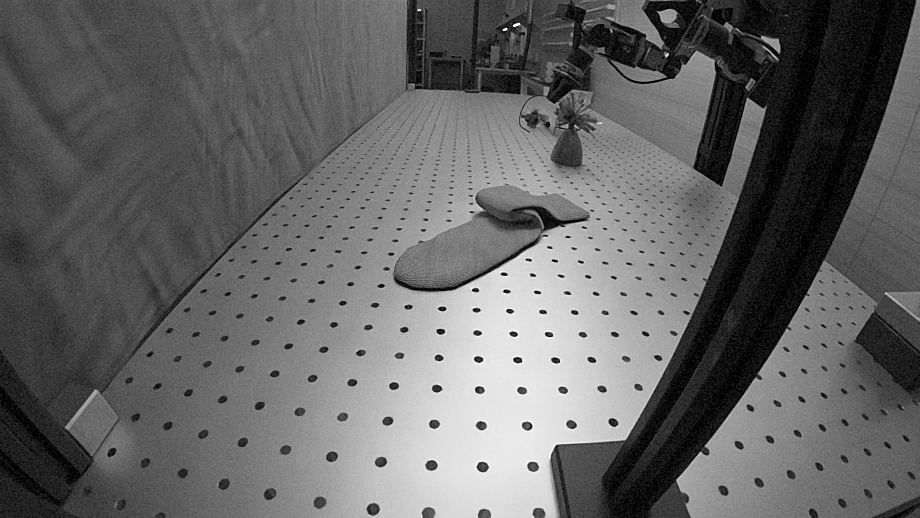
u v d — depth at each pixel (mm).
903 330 197
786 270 72
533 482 163
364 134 762
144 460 149
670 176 625
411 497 155
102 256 186
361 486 158
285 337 242
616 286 314
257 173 396
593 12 2159
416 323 264
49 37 128
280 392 201
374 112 955
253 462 160
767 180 74
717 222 455
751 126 960
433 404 204
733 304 84
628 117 1854
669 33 487
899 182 499
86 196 171
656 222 439
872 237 568
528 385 219
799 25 58
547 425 193
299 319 259
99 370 177
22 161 124
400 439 183
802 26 57
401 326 261
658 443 112
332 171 546
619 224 427
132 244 215
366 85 859
